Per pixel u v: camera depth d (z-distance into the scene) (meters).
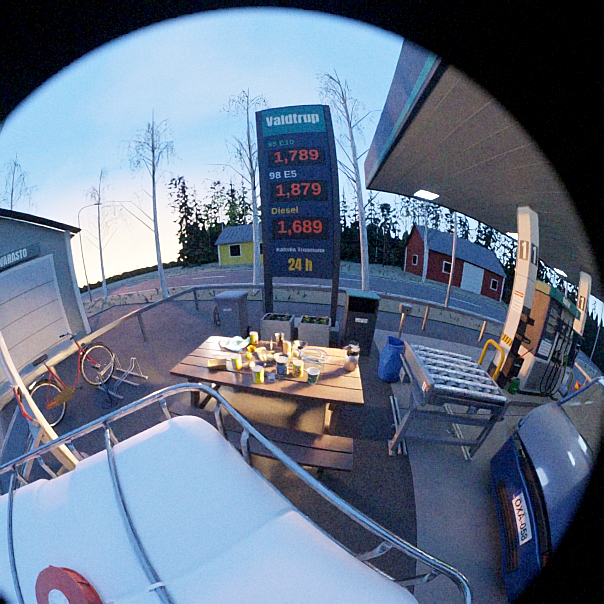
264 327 3.376
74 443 1.614
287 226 2.934
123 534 0.249
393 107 0.565
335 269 3.079
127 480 0.369
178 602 0.151
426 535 0.770
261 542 0.274
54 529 0.185
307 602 0.160
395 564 0.677
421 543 0.733
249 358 1.681
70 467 0.741
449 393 1.070
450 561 0.478
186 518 0.310
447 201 1.965
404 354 1.880
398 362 2.227
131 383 2.640
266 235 3.135
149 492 0.352
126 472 0.388
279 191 2.636
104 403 2.277
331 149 1.968
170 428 0.530
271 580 0.205
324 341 3.156
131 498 0.330
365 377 2.574
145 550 0.232
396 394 2.206
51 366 2.030
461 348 3.136
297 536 0.289
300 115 1.670
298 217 2.798
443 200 2.014
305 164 2.247
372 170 2.058
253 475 0.449
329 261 3.027
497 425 1.323
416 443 1.540
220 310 3.441
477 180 0.790
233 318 3.454
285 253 3.191
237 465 0.458
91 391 2.506
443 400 1.094
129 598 0.129
